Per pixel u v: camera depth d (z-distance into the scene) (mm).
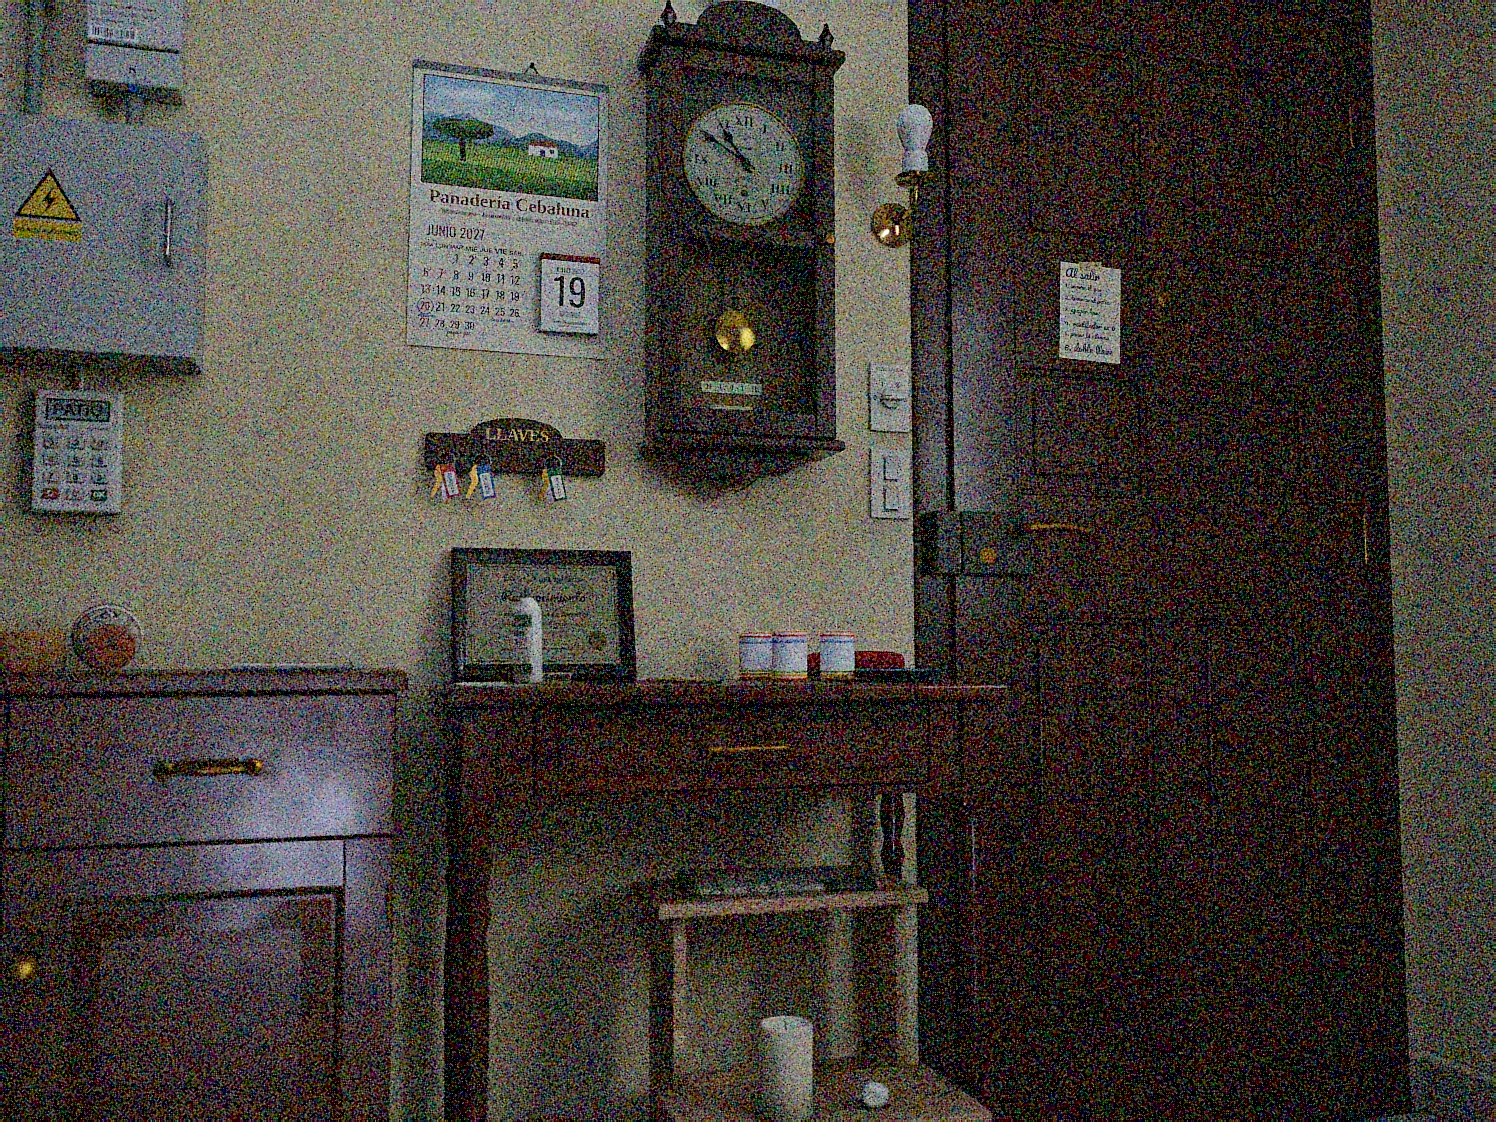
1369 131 2478
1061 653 2209
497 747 1598
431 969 1885
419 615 1914
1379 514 2424
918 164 2073
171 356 1749
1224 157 2375
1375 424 2436
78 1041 1442
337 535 1888
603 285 2025
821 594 2099
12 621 1758
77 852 1449
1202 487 2320
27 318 1700
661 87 1961
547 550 1953
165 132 1765
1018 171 2254
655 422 1958
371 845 1540
